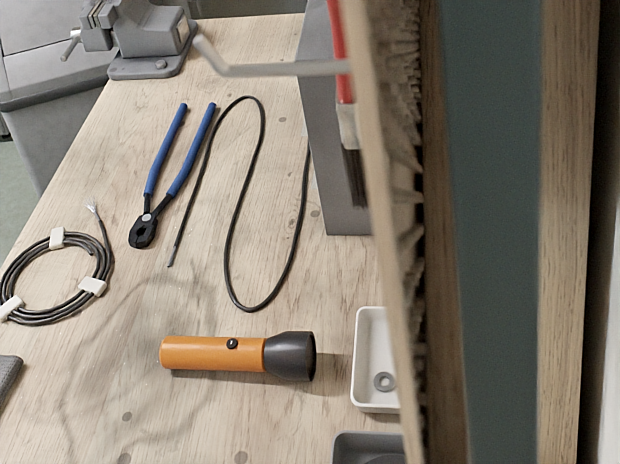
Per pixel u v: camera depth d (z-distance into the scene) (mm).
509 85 191
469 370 251
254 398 750
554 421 624
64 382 799
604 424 602
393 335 244
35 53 1716
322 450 695
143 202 1020
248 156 1067
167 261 922
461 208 215
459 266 227
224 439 718
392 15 296
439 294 399
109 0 1283
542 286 545
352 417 717
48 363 823
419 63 606
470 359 248
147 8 1331
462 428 336
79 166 1108
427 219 445
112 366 807
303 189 986
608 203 528
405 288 302
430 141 503
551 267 535
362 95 196
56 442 743
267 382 762
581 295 544
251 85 1217
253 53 1298
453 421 340
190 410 749
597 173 561
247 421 730
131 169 1083
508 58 187
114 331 845
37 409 777
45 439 747
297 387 752
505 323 237
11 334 864
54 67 1712
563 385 599
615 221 509
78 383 796
